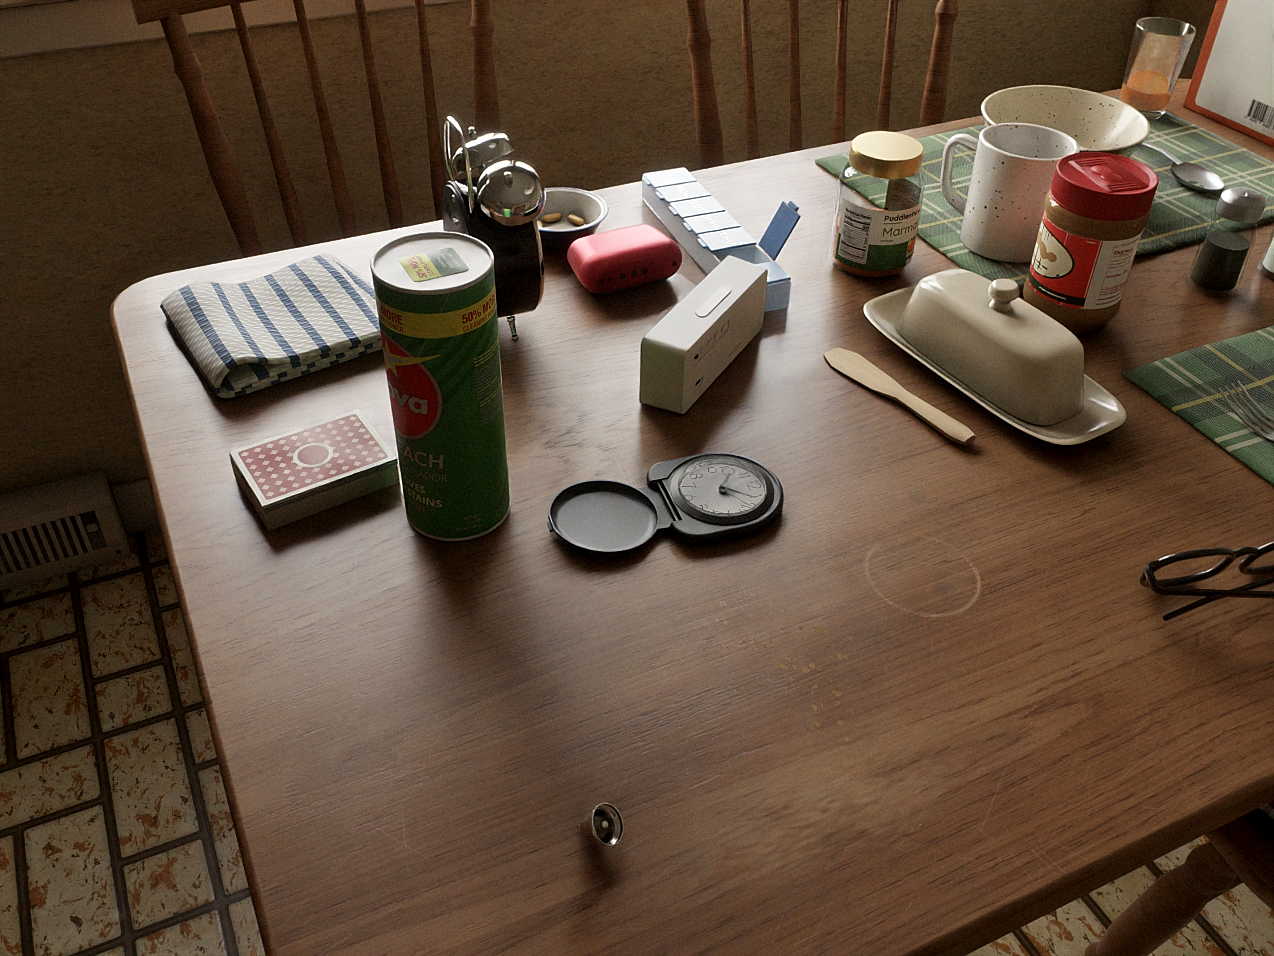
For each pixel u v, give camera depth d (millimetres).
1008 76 2078
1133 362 896
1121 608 692
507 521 739
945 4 1526
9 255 1507
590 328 916
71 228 1521
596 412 831
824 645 664
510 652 655
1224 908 1366
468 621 672
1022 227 979
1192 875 1002
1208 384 870
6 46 1356
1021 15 2010
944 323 858
